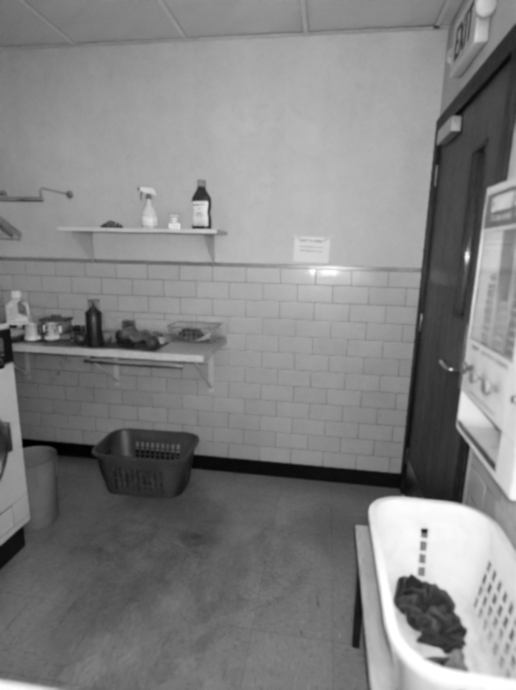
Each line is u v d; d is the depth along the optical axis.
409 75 2.147
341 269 2.390
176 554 2.004
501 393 0.934
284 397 2.605
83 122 2.436
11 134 2.513
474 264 1.541
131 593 1.770
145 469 2.395
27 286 2.702
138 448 2.833
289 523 2.255
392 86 2.168
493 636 1.015
